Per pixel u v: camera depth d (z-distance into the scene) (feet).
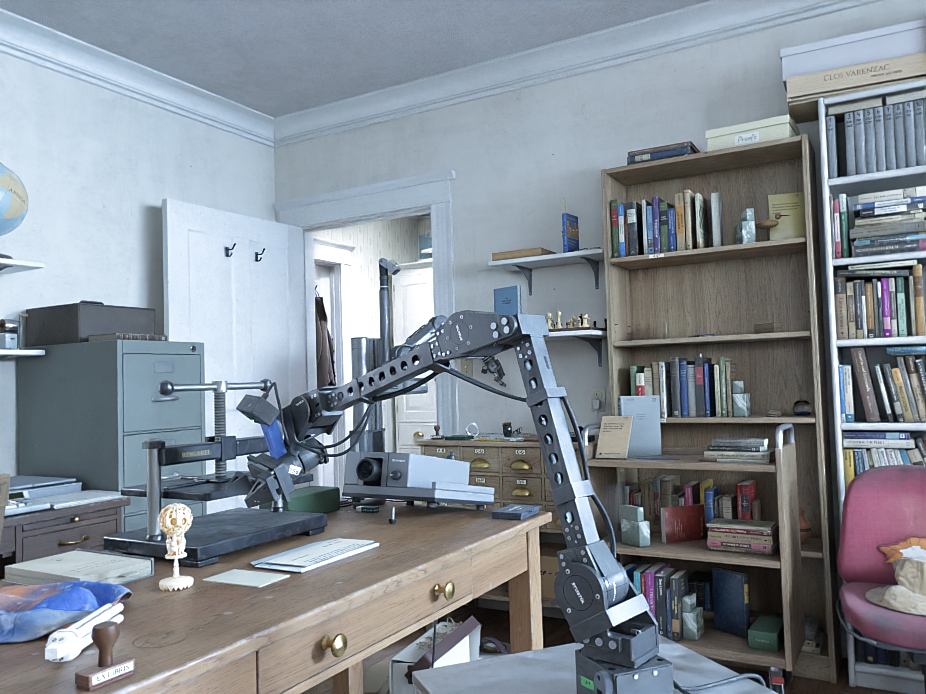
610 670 3.079
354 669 6.768
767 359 10.288
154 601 3.858
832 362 9.080
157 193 12.590
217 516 5.572
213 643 3.192
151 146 12.536
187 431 10.205
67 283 11.152
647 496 10.275
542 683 3.512
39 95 10.934
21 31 10.554
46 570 4.234
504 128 12.482
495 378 12.214
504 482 10.692
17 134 10.630
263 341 13.576
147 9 10.242
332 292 19.209
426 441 11.293
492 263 11.701
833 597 9.227
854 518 7.991
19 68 10.704
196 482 5.057
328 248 18.753
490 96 12.627
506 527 5.486
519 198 12.316
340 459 19.002
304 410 4.401
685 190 10.102
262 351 13.543
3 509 7.082
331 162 14.284
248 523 5.242
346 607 3.824
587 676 3.224
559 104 12.007
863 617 6.845
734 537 8.636
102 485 9.435
